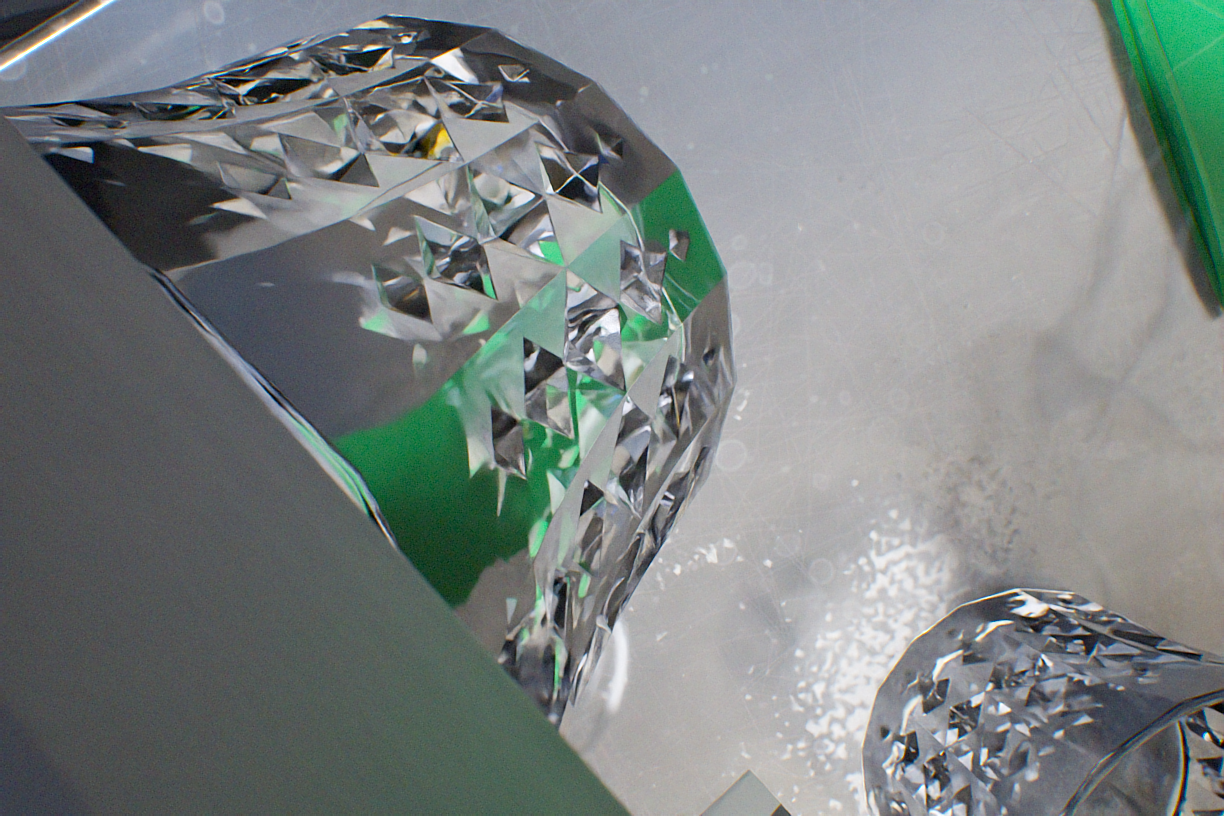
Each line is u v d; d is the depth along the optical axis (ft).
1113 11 1.163
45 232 0.198
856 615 1.190
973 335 1.177
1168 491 1.221
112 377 0.183
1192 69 1.152
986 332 1.179
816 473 1.170
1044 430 1.197
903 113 1.145
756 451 1.159
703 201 1.128
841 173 1.143
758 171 1.132
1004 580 1.207
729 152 1.127
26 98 1.041
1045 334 1.187
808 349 1.156
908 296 1.164
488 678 0.192
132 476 0.171
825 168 1.141
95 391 0.178
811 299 1.152
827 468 1.171
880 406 1.172
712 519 1.160
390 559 0.197
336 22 1.068
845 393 1.166
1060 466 1.203
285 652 0.166
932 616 1.201
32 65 1.039
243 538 0.177
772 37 1.121
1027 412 1.193
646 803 1.180
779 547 1.172
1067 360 1.193
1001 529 1.201
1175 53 1.150
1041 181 1.171
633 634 1.161
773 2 1.118
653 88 1.111
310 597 0.177
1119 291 1.193
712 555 1.164
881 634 1.195
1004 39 1.151
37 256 0.192
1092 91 1.168
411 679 0.180
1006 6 1.148
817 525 1.175
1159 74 1.147
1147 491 1.218
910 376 1.173
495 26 1.087
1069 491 1.207
